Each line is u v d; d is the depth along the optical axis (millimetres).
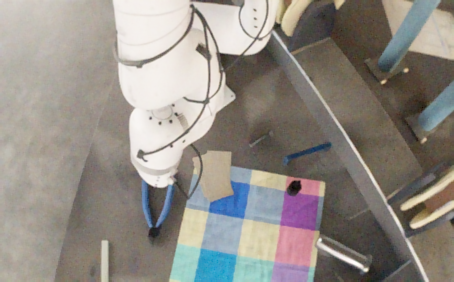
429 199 491
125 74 374
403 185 634
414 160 656
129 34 333
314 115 768
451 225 621
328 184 720
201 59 399
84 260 657
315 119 772
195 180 722
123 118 775
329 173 729
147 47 340
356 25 887
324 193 713
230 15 529
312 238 677
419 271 580
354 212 697
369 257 624
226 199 707
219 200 706
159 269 654
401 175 644
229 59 835
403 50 726
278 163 738
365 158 658
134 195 710
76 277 643
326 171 731
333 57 746
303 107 788
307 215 694
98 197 707
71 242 670
